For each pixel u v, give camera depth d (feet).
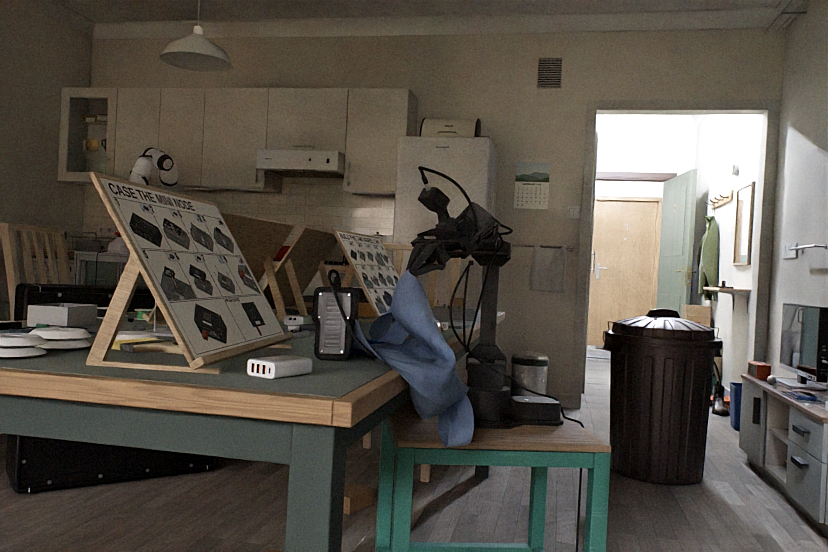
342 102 16.395
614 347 10.852
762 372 11.760
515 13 16.318
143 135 17.429
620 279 32.063
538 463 5.110
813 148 13.292
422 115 17.120
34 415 3.331
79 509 8.251
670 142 25.631
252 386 3.099
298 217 17.729
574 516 8.882
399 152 15.010
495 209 16.752
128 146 17.511
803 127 13.927
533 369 15.609
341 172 16.287
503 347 16.701
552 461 5.121
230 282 4.253
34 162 17.143
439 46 17.042
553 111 16.487
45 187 17.540
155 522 7.956
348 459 10.934
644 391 10.579
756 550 8.108
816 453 8.756
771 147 15.494
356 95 16.327
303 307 7.269
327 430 2.974
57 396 3.124
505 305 16.695
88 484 8.993
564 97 16.438
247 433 3.114
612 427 11.126
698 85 15.846
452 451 5.037
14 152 16.521
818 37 13.402
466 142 14.719
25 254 12.098
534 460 5.106
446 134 15.395
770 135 15.499
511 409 5.930
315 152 16.007
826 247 12.316
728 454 12.647
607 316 32.140
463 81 16.920
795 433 9.540
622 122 25.893
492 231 4.962
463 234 4.294
